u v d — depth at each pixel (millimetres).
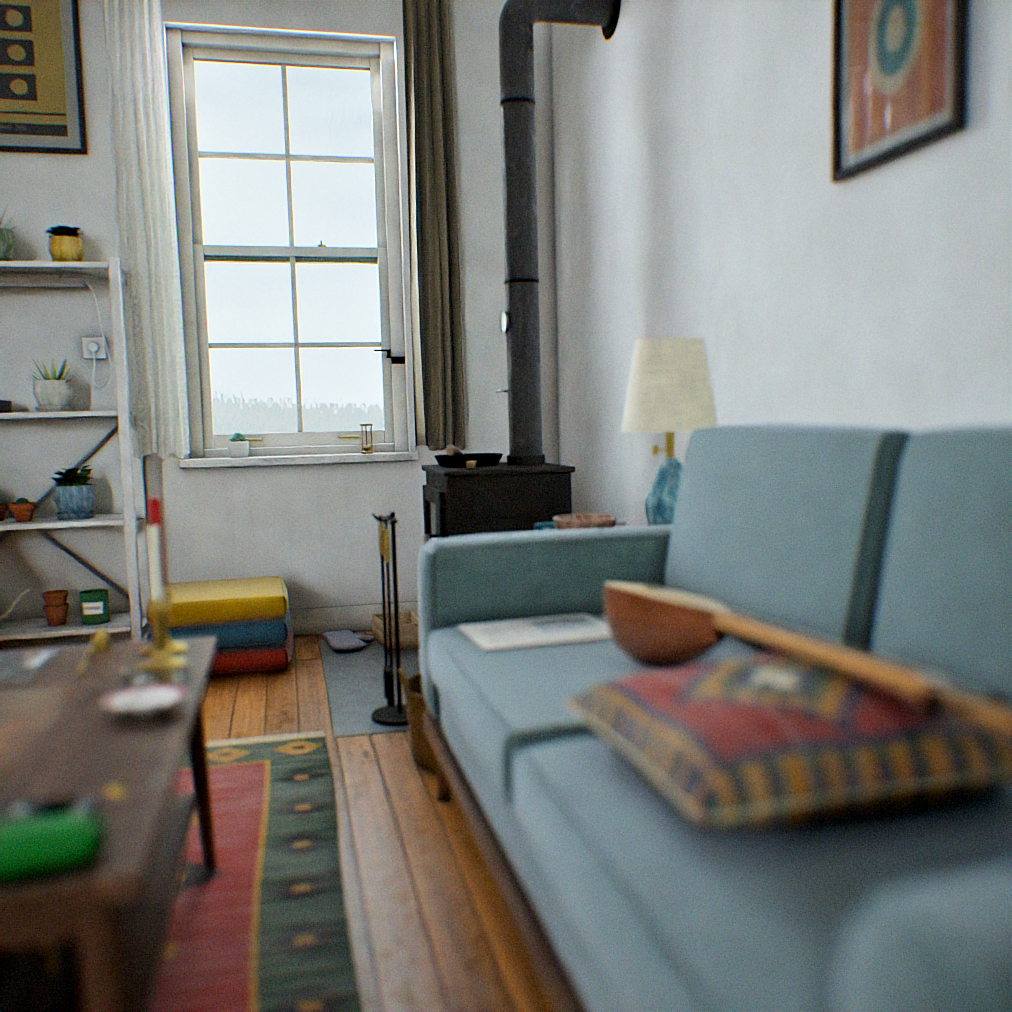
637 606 1560
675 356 2411
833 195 2046
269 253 3904
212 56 3829
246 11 3730
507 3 3188
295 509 3935
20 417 3377
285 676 3333
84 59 3615
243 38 3805
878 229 1900
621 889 896
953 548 1246
